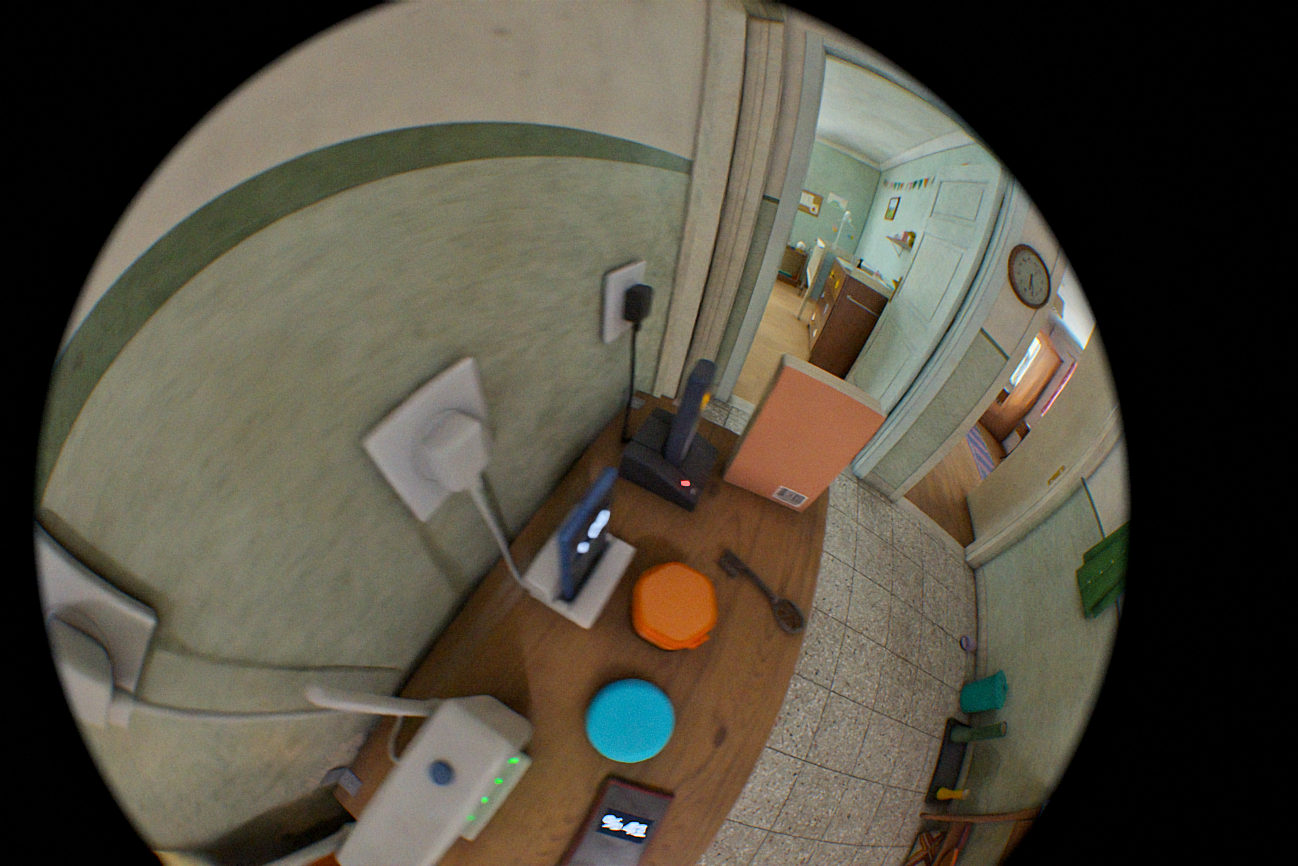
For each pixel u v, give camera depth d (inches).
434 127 2.49
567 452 16.14
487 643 12.48
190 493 2.55
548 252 7.33
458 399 7.23
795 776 29.53
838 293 59.28
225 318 2.07
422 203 3.68
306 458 4.64
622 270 10.56
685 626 11.00
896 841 16.64
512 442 11.20
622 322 12.99
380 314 4.58
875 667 36.52
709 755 10.06
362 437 5.69
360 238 3.26
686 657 12.28
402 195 3.26
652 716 10.31
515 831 8.38
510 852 7.82
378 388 5.47
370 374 5.13
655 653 12.39
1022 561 25.73
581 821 8.74
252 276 2.09
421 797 5.31
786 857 22.11
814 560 14.50
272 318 2.81
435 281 5.16
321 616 6.32
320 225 2.51
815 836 23.09
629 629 12.93
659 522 15.59
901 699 32.53
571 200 6.55
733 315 50.63
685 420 13.16
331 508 5.66
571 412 14.25
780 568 14.31
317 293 3.26
